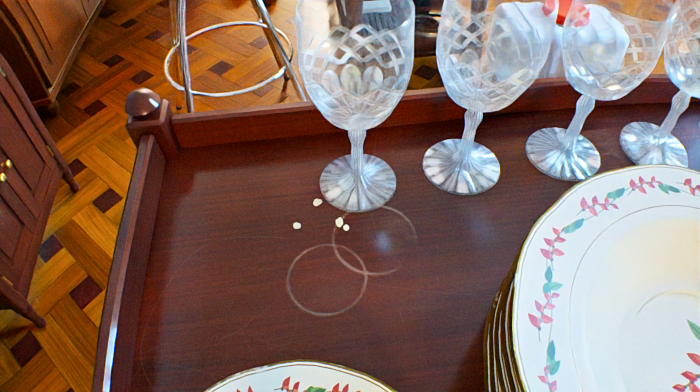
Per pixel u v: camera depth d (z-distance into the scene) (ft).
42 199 3.820
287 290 1.044
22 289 3.325
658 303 0.777
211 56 6.026
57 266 3.979
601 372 0.645
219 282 1.062
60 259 4.028
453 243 1.117
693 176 0.831
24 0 4.442
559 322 0.667
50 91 5.149
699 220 0.786
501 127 1.380
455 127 1.385
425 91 1.318
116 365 0.852
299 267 1.082
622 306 0.761
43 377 3.300
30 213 3.592
